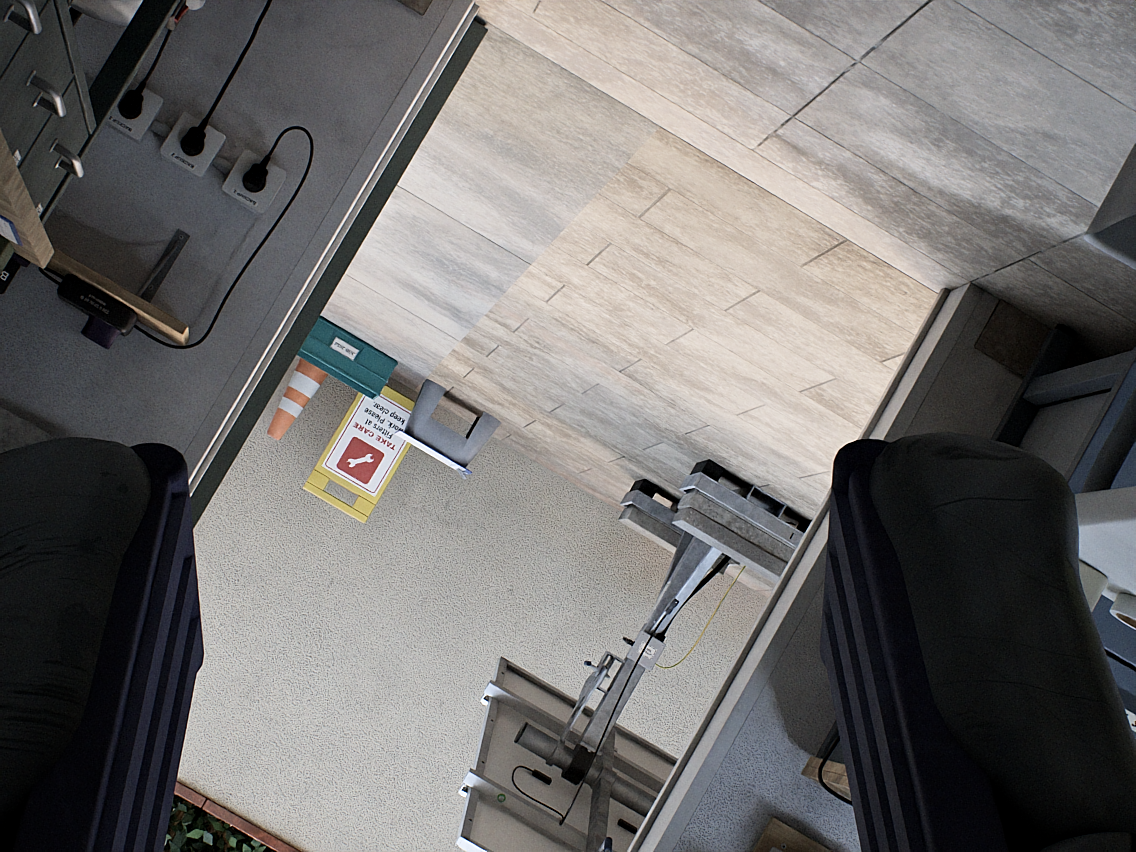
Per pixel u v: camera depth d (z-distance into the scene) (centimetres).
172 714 15.1
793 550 837.4
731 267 568.6
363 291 899.6
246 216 461.1
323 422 1079.9
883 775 13.8
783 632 468.7
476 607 1083.3
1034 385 464.2
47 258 381.1
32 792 13.0
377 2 466.4
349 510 1058.3
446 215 689.1
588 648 1088.1
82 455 15.1
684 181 520.8
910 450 15.2
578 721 968.7
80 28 459.4
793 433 713.5
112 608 14.2
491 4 476.1
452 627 1081.5
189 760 1064.5
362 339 1022.0
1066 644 14.0
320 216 462.7
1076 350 477.7
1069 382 442.9
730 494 832.8
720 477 858.0
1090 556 246.1
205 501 477.7
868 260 501.5
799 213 496.5
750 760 466.5
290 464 1077.1
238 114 462.0
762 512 833.7
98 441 15.3
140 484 15.0
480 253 714.0
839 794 452.9
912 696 13.6
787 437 724.1
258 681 1070.0
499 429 1054.7
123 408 456.3
